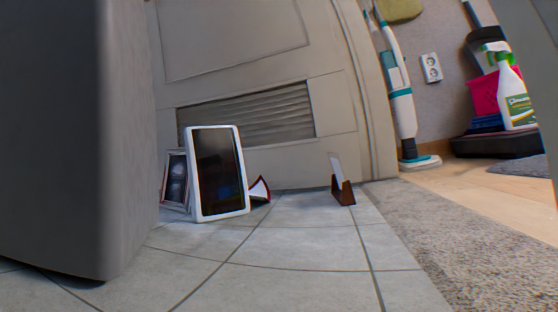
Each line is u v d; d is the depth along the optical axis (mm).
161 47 1168
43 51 365
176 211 639
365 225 234
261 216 460
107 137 293
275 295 167
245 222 442
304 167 613
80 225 273
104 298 224
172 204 658
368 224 232
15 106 362
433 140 429
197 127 593
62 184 297
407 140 460
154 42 1208
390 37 538
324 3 649
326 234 265
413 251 113
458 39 360
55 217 289
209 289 216
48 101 338
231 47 897
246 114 825
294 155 648
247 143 802
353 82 552
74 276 282
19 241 302
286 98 709
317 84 626
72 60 338
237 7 895
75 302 217
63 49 349
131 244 305
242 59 855
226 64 905
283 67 727
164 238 422
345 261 172
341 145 533
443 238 94
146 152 445
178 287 233
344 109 544
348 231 242
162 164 1047
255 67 810
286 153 671
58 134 318
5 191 332
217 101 933
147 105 502
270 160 709
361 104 521
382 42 662
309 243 257
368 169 467
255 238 341
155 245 388
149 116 510
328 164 554
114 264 252
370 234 201
